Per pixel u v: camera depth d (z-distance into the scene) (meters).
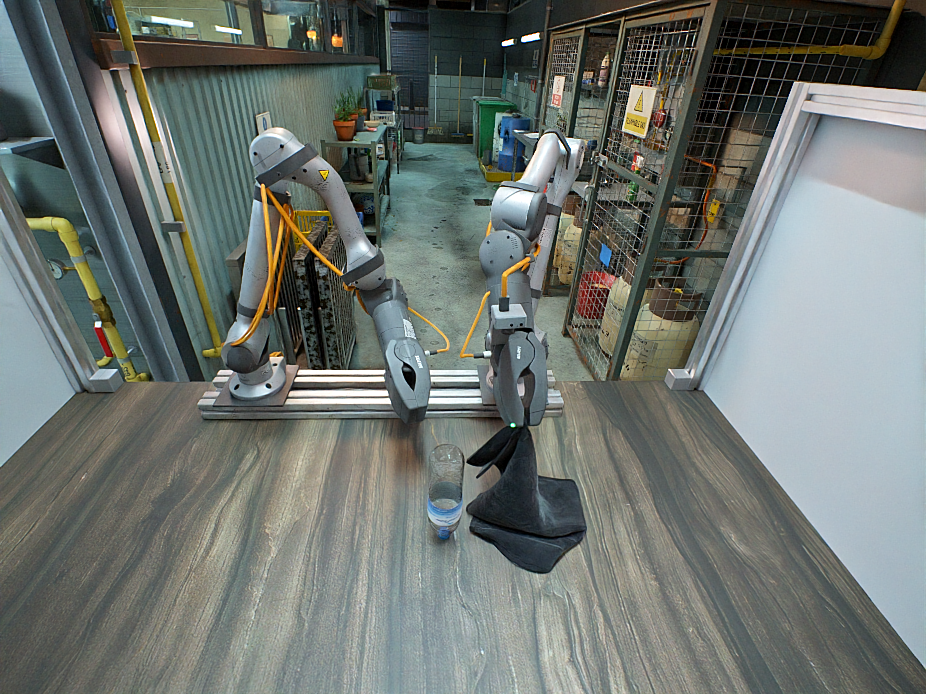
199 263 1.686
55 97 1.079
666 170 1.540
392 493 0.736
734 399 0.907
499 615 0.579
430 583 0.611
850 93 0.602
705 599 0.606
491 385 0.900
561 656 0.540
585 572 0.634
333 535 0.666
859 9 1.283
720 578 0.633
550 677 0.521
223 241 1.855
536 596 0.602
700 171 2.352
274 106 2.500
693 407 0.959
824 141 0.690
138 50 1.256
